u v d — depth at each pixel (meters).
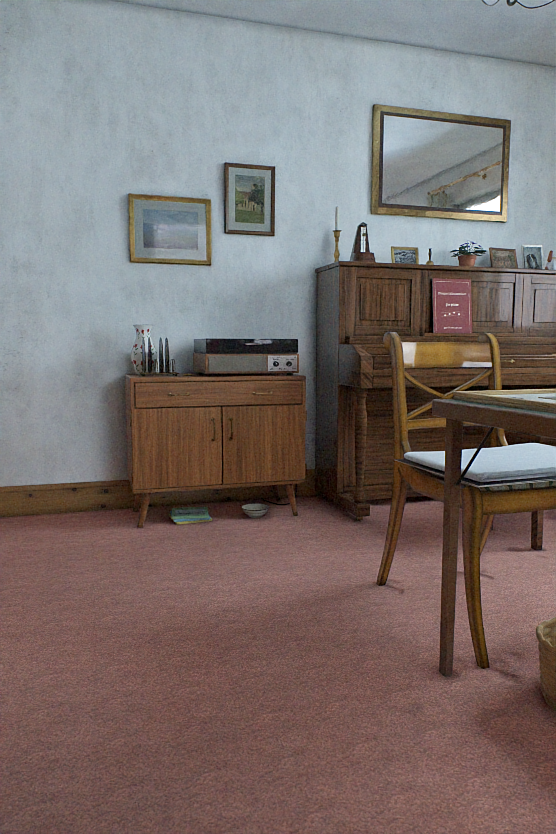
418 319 3.222
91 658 1.693
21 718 1.420
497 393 1.582
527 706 1.471
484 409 1.366
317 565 2.412
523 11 3.061
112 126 3.037
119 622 1.913
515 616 1.960
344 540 2.722
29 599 2.085
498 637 1.819
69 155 2.998
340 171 3.381
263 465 2.982
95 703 1.480
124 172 3.076
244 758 1.284
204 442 2.889
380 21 3.158
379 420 3.228
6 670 1.630
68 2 2.924
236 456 2.940
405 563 2.436
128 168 3.079
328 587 2.193
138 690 1.536
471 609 1.671
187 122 3.132
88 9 2.951
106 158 3.046
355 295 3.121
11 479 3.089
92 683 1.568
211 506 3.293
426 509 3.240
